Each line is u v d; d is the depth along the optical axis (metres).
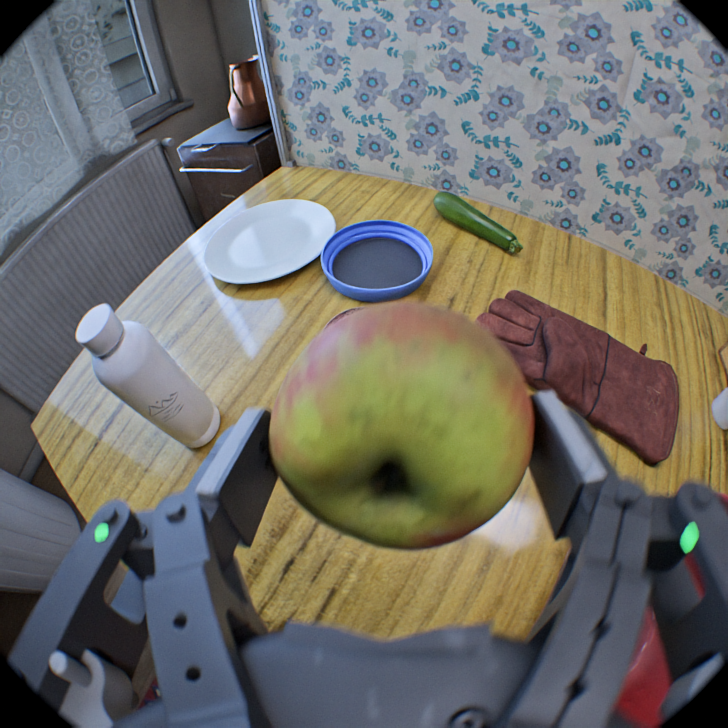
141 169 1.077
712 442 0.321
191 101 1.174
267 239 0.596
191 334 0.490
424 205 0.647
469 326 0.079
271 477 0.094
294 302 0.511
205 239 0.635
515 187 0.583
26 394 0.880
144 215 1.200
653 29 0.187
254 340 0.474
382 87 0.532
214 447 0.087
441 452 0.065
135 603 0.052
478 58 0.403
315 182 0.731
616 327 0.453
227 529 0.068
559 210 0.566
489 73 0.418
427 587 0.287
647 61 0.241
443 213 0.589
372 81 0.528
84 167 0.874
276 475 0.098
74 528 0.866
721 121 0.220
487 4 0.306
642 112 0.317
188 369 0.453
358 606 0.280
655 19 0.170
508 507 0.327
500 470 0.066
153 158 1.100
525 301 0.456
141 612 0.050
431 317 0.077
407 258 0.547
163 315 0.520
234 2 0.877
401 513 0.076
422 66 0.461
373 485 0.079
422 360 0.068
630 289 0.499
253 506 0.080
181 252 0.620
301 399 0.073
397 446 0.067
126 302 0.551
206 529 0.057
